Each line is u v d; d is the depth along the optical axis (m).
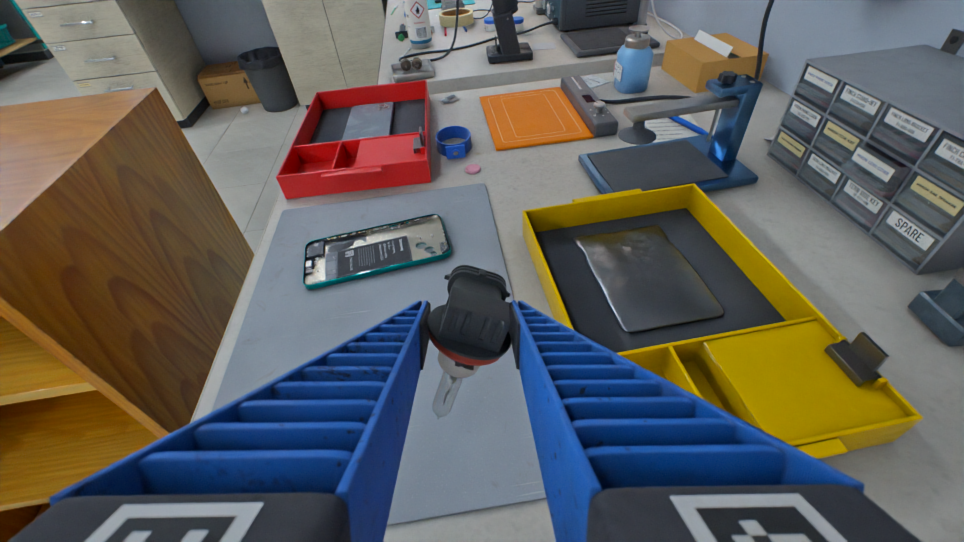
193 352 0.671
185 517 0.054
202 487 0.069
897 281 0.413
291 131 2.579
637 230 0.485
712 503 0.058
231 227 0.844
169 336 0.622
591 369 0.105
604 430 0.079
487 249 0.484
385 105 0.771
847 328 0.378
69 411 0.850
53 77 3.698
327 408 0.086
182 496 0.058
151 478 0.068
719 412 0.083
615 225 0.497
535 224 0.490
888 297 0.400
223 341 0.419
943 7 0.489
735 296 0.408
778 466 0.071
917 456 0.299
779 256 0.448
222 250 0.799
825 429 0.287
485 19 1.084
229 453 0.069
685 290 0.409
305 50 2.469
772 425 0.291
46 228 0.460
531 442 0.322
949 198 0.380
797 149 0.537
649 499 0.058
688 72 0.754
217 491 0.069
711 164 0.557
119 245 0.556
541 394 0.101
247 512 0.055
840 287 0.412
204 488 0.069
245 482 0.069
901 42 0.538
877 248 0.446
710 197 0.529
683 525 0.054
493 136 0.673
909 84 0.438
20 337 0.618
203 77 2.782
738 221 0.493
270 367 0.389
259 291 0.461
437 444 0.326
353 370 0.103
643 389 0.097
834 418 0.292
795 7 0.685
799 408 0.299
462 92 0.822
